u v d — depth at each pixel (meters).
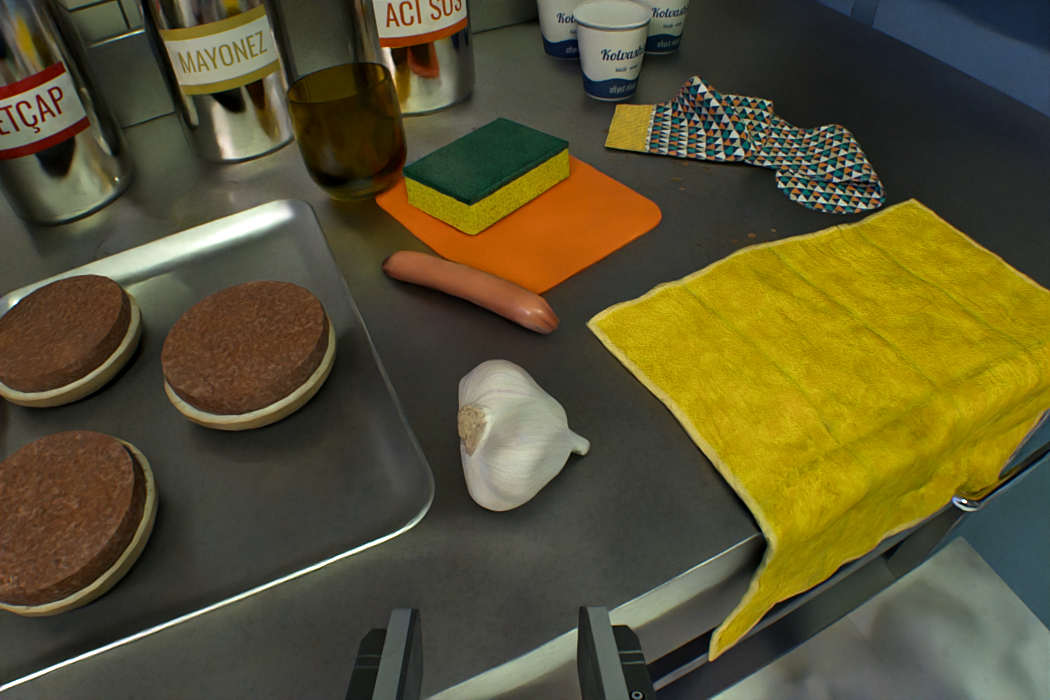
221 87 0.498
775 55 0.668
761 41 0.694
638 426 0.349
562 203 0.484
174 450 0.343
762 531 0.300
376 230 0.476
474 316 0.411
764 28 0.721
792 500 0.303
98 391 0.375
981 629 0.396
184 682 0.262
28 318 0.373
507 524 0.313
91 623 0.276
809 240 0.445
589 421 0.353
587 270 0.436
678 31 0.657
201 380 0.332
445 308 0.417
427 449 0.344
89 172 0.492
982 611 0.404
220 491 0.325
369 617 0.283
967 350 0.370
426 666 0.268
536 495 0.323
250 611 0.285
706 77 0.630
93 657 0.269
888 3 0.718
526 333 0.399
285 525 0.311
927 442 0.327
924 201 0.480
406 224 0.475
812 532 0.314
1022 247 0.440
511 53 0.683
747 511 0.311
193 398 0.326
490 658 0.269
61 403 0.354
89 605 0.282
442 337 0.399
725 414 0.346
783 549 0.303
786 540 0.300
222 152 0.540
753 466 0.318
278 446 0.344
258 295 0.376
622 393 0.365
